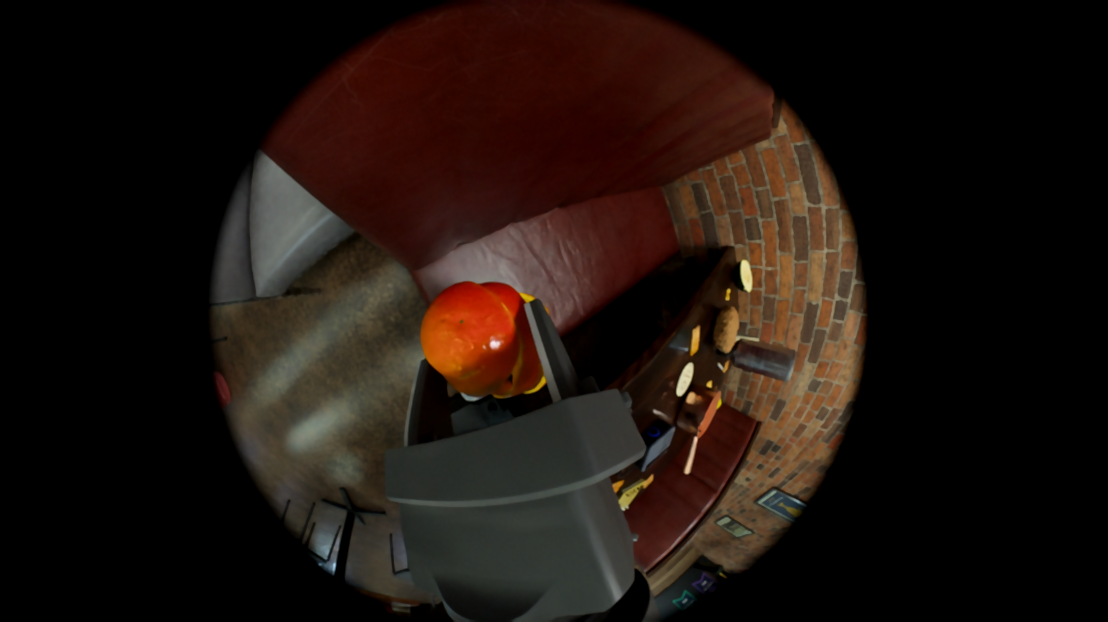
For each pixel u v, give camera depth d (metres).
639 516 0.628
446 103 0.079
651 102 0.119
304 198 0.216
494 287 0.108
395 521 0.798
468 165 0.164
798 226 0.268
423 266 0.382
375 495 0.739
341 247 0.598
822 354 0.268
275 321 0.443
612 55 0.057
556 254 0.556
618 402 0.054
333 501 0.565
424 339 0.094
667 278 1.046
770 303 0.509
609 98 0.117
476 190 0.219
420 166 0.122
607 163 0.306
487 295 0.098
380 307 0.729
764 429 0.627
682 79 0.072
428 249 0.312
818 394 0.277
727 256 0.534
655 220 0.731
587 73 0.077
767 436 0.600
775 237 0.385
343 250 0.605
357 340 0.692
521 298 0.113
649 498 0.698
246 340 0.316
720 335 0.442
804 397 0.362
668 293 1.092
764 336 0.581
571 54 0.056
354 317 0.675
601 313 1.247
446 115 0.091
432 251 0.333
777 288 0.455
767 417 0.606
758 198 0.378
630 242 0.674
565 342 1.161
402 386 0.811
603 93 0.111
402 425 0.822
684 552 2.172
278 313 0.452
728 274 0.537
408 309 0.788
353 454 0.686
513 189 0.265
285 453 0.417
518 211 0.400
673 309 1.112
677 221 0.796
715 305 0.480
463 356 0.087
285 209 0.189
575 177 0.315
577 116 0.145
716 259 0.703
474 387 0.095
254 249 0.157
